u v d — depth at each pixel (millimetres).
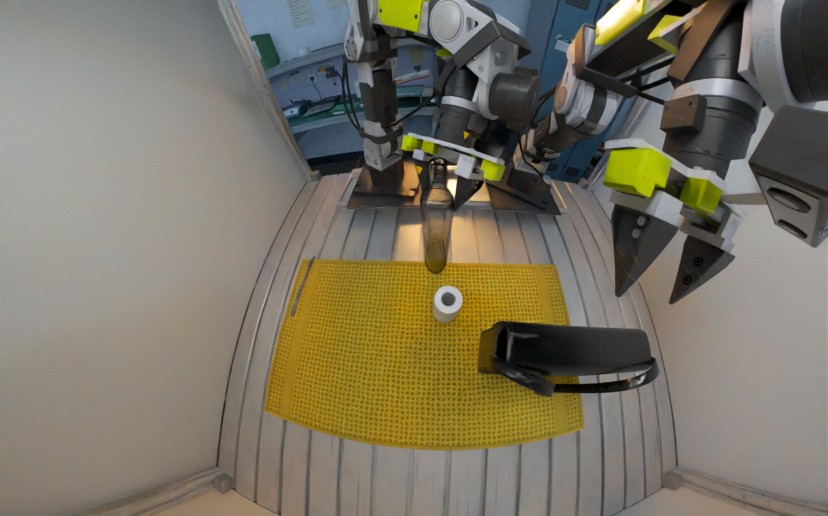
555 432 221
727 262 52
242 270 344
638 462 153
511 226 445
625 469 156
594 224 449
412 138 257
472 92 178
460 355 305
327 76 986
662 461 136
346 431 240
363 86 258
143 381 104
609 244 420
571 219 460
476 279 375
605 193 465
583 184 513
